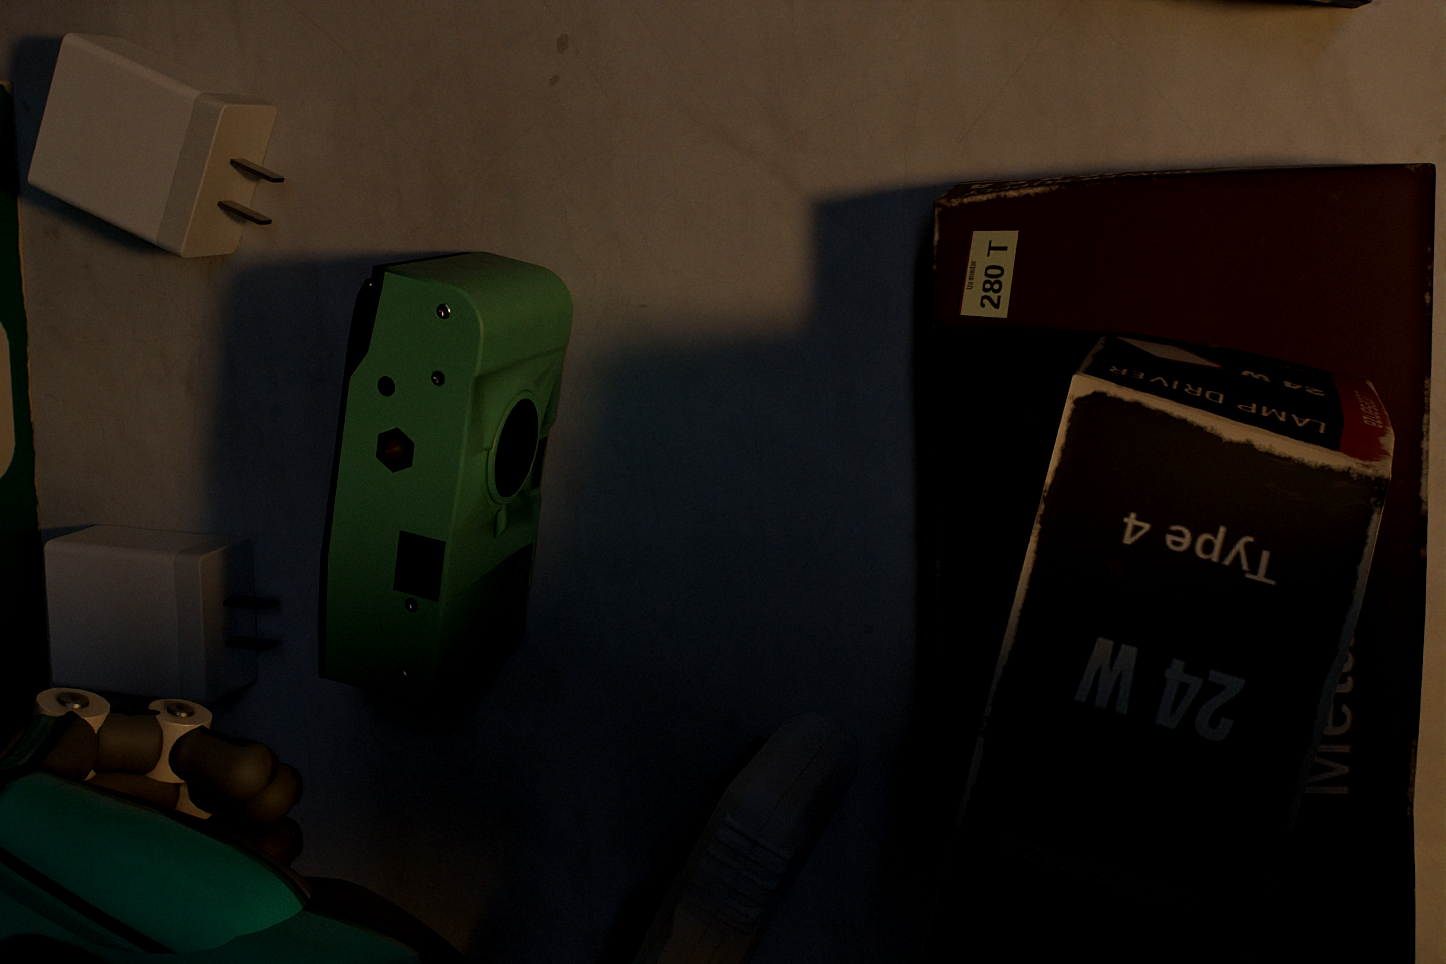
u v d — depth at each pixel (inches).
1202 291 15.05
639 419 18.71
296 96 19.30
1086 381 11.84
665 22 17.81
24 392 21.00
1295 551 11.62
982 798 12.60
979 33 16.84
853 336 17.79
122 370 20.69
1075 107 16.69
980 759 12.56
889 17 17.09
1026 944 12.69
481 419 16.92
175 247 18.86
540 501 19.10
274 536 20.44
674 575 18.91
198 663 19.77
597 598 19.26
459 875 20.49
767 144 17.71
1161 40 16.33
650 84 17.98
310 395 19.94
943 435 16.00
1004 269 15.54
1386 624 15.07
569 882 20.03
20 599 21.21
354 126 19.14
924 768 18.40
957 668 16.37
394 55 18.83
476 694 19.97
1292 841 15.68
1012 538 15.98
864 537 18.15
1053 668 12.26
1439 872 16.92
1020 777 12.48
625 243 18.39
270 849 9.18
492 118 18.61
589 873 19.93
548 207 18.59
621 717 19.43
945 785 16.61
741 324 18.15
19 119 20.50
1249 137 16.24
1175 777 12.13
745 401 18.29
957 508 16.08
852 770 18.00
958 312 15.74
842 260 17.68
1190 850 12.19
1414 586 14.95
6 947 7.16
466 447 16.74
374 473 17.08
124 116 18.76
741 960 16.87
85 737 8.28
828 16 17.28
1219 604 11.82
